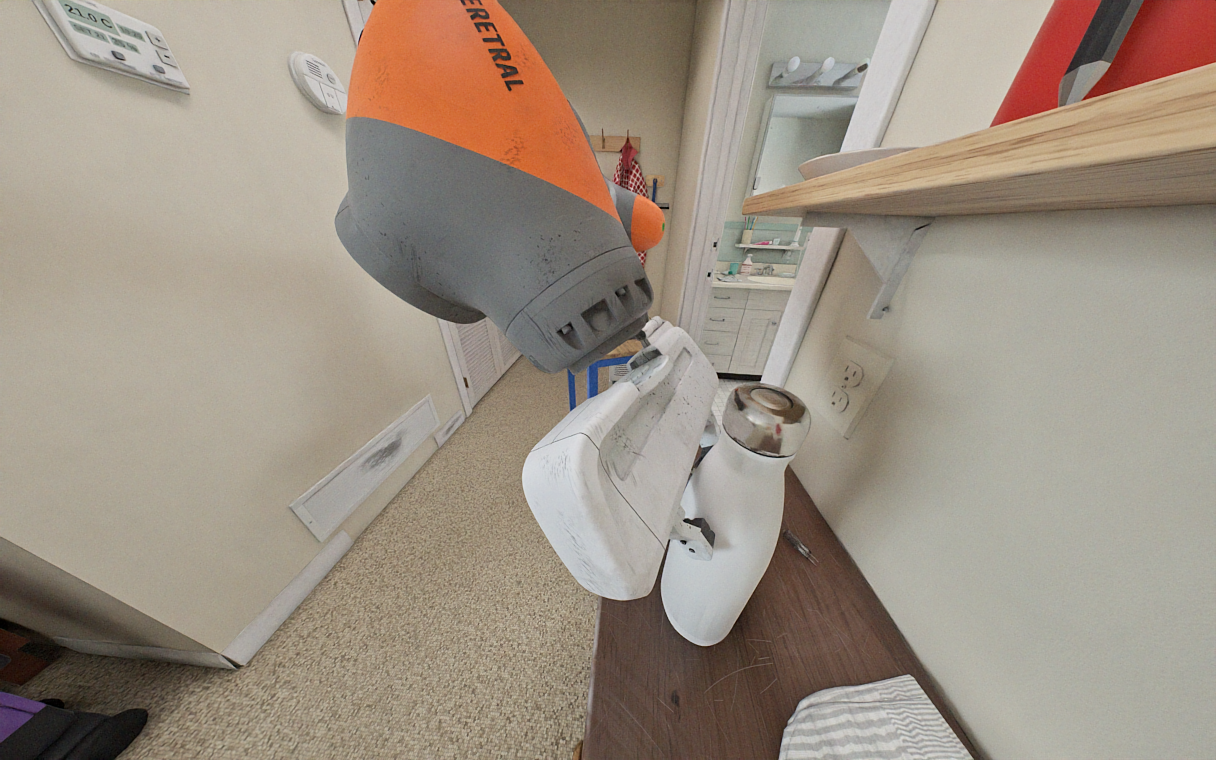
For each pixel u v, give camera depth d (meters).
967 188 0.114
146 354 0.538
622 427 0.132
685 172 1.557
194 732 0.612
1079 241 0.163
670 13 1.549
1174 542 0.130
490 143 0.112
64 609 0.572
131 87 0.505
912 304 0.257
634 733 0.192
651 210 0.730
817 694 0.210
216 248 0.620
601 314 0.136
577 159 0.131
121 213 0.503
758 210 0.282
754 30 0.910
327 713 0.643
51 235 0.444
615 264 0.136
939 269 0.236
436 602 0.838
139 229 0.522
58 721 0.540
